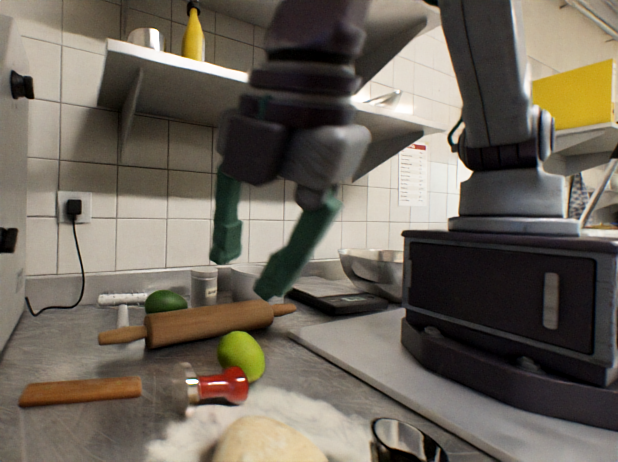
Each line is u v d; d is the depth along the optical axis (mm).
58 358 428
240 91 592
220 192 221
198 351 459
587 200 1806
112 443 267
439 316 415
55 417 295
